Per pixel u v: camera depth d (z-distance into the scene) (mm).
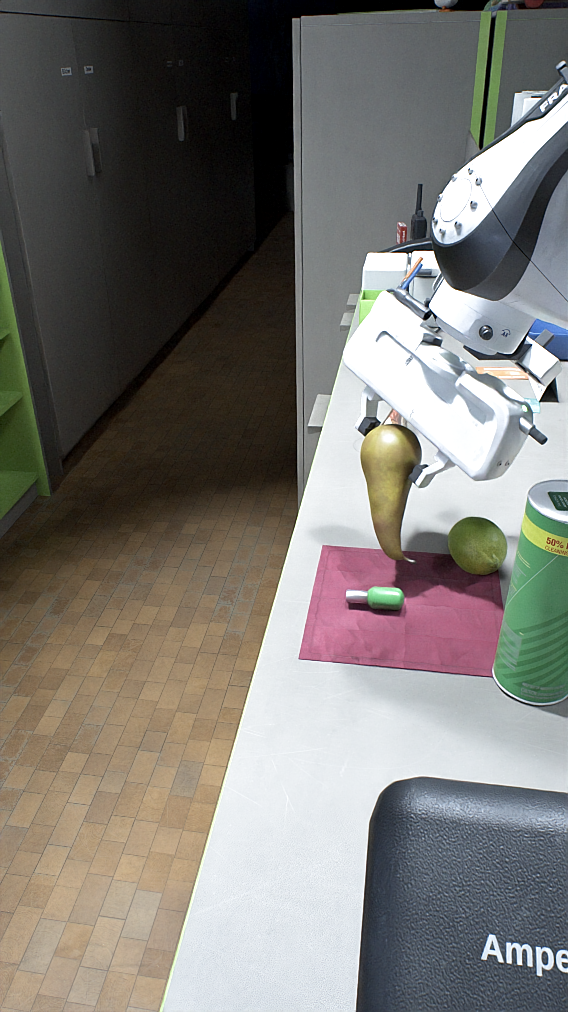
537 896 191
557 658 619
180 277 4380
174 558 2553
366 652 705
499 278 523
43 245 2746
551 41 1733
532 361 760
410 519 904
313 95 1868
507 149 505
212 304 5088
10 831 1669
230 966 468
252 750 611
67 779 1785
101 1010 1353
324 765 597
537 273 523
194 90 4415
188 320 4797
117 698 2005
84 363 3158
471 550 772
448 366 697
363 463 763
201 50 4501
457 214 520
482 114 1960
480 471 681
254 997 452
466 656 698
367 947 195
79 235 3034
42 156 2697
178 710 1964
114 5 3226
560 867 194
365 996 189
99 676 2077
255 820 556
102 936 1466
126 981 1394
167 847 1627
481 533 774
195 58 4395
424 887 194
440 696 658
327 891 508
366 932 198
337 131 1899
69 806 1721
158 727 1916
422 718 637
